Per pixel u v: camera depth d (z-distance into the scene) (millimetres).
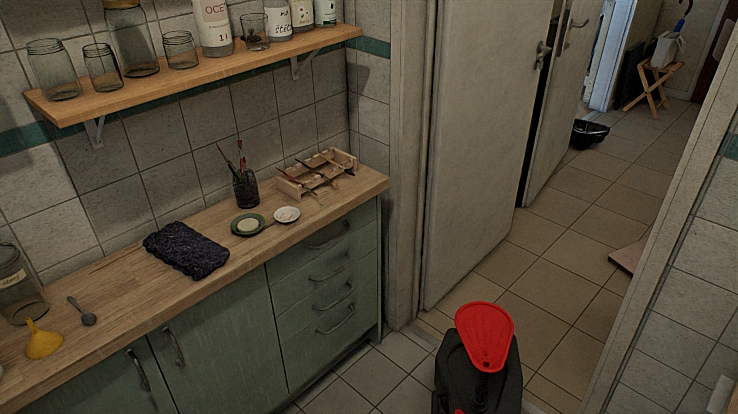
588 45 2890
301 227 1365
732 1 3658
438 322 2188
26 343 1043
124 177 1232
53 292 1168
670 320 1218
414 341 2103
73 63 1047
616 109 4018
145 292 1164
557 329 2146
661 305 1218
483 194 2203
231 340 1390
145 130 1222
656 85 3743
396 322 2109
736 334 1118
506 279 2408
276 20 1218
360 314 1871
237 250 1287
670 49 3706
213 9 1095
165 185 1324
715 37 3824
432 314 2227
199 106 1305
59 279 1205
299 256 1465
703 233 1073
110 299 1146
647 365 1323
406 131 1593
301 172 1560
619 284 2369
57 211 1143
